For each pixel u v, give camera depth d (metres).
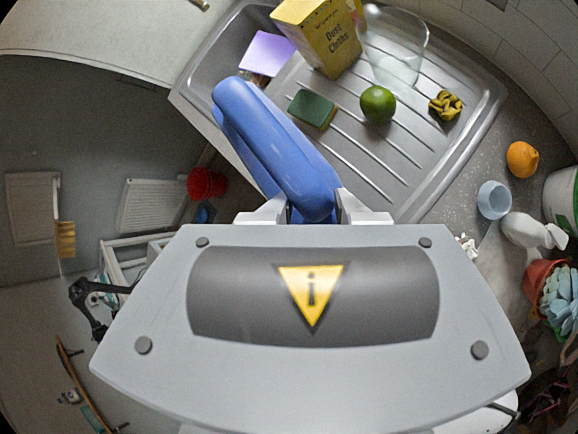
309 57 0.360
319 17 0.243
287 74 0.461
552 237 0.139
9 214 0.451
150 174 1.405
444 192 0.346
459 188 0.332
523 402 0.176
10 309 0.422
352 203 0.133
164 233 1.928
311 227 0.094
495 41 0.192
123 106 0.883
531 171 0.217
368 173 0.412
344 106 0.419
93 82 0.623
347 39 0.318
